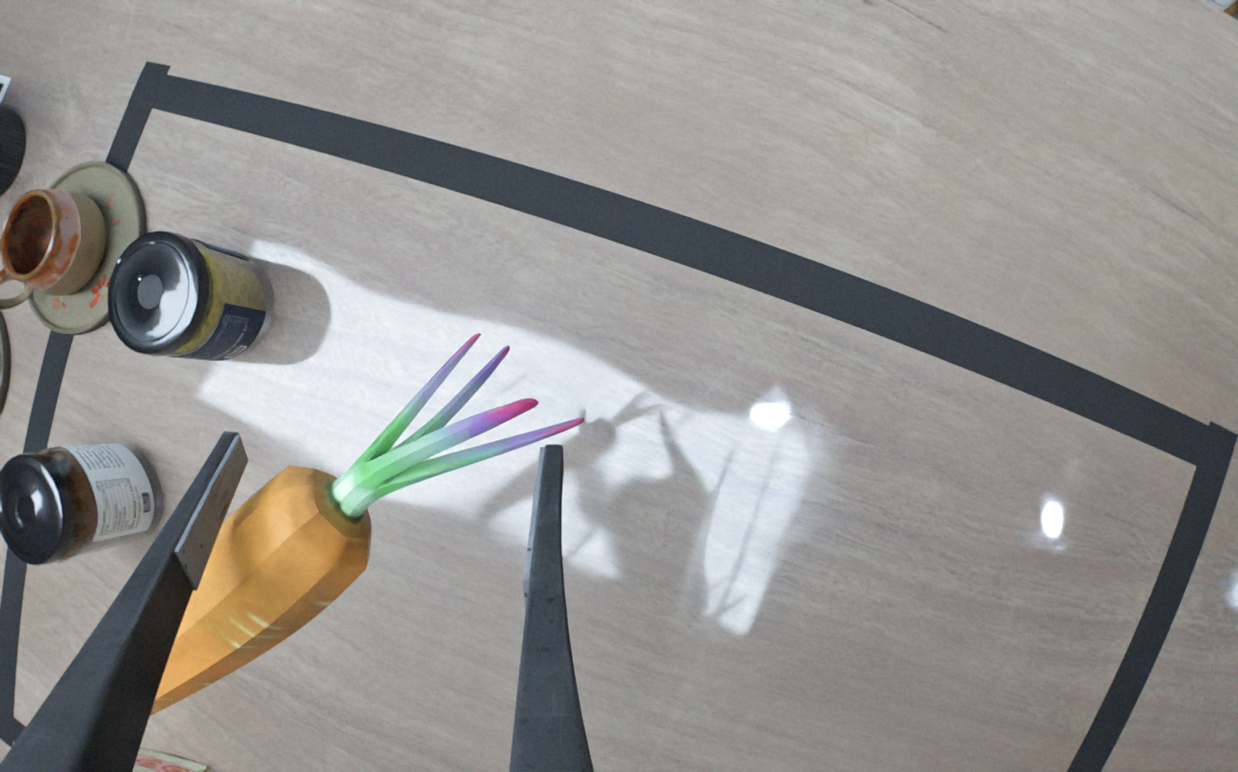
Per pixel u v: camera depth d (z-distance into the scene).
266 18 0.469
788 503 0.429
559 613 0.140
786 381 0.430
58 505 0.371
